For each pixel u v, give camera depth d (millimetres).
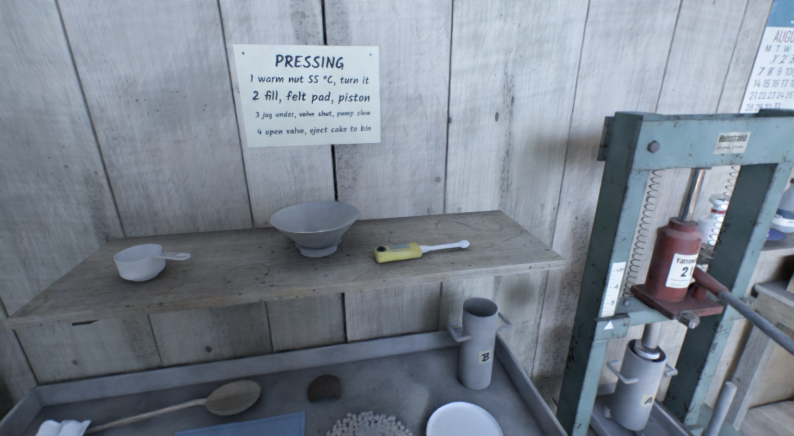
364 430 860
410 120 913
